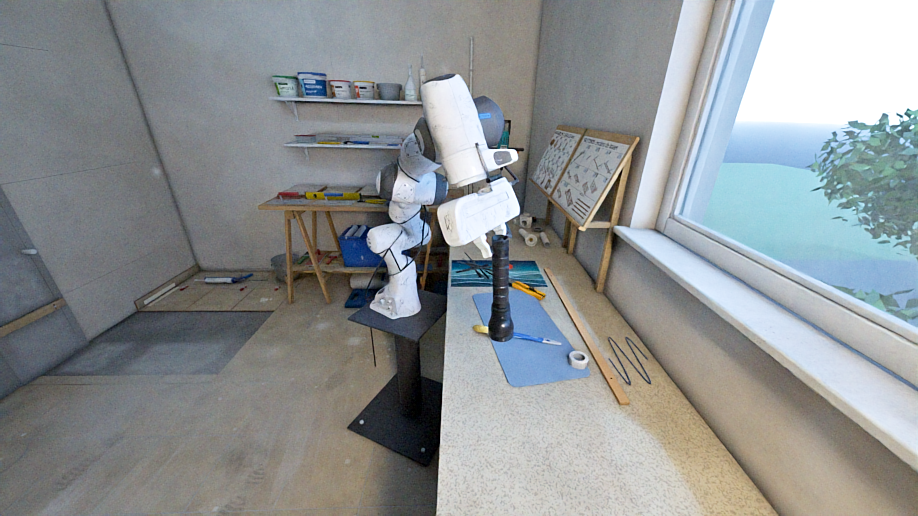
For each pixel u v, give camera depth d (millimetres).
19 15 1801
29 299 1836
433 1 2310
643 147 1066
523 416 781
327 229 2965
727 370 731
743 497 628
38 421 1612
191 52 2374
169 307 2526
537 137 2471
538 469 667
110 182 2281
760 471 650
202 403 1734
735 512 604
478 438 726
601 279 1305
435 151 621
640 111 1085
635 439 734
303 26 2338
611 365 947
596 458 691
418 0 2304
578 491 630
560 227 1910
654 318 1001
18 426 1585
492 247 624
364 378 1923
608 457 694
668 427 765
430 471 1442
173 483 1368
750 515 600
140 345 2143
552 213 2071
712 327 774
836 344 585
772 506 625
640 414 796
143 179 2521
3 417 1627
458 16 2352
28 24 1839
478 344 1016
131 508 1281
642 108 1073
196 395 1780
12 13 1773
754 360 665
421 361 2064
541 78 2365
